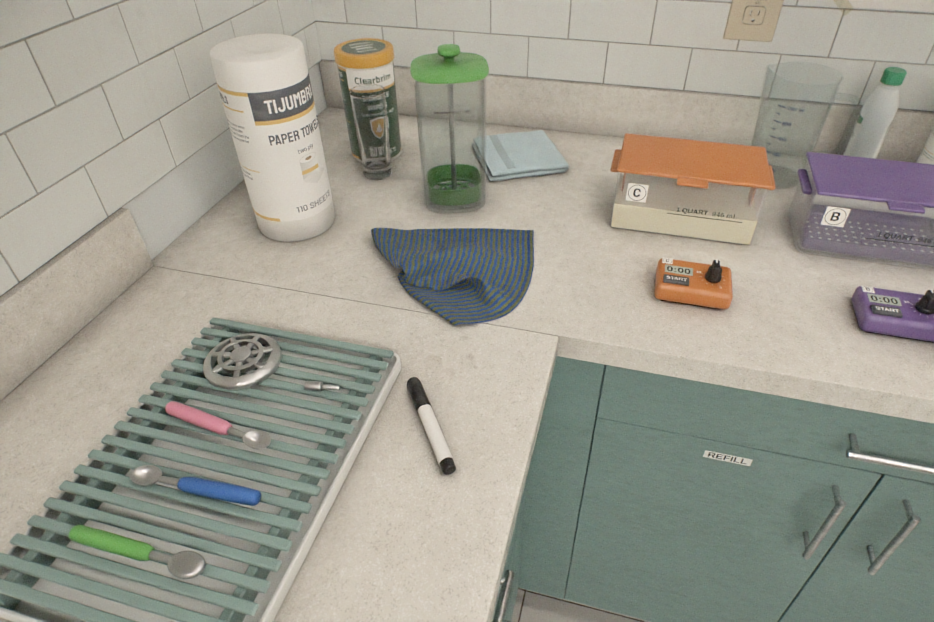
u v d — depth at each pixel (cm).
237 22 104.0
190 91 96.0
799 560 102.9
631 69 117.0
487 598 54.4
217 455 66.0
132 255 88.6
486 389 73.3
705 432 89.6
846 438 83.1
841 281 88.2
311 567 56.8
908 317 77.6
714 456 92.2
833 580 103.9
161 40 88.7
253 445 62.4
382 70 107.2
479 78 89.3
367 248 96.0
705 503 99.9
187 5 92.4
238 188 110.9
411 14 121.5
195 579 55.7
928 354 76.8
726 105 115.5
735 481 94.6
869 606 105.8
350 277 90.3
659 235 97.7
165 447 66.9
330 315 83.9
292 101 84.5
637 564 117.0
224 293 87.8
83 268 80.9
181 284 89.6
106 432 69.1
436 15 120.3
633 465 98.7
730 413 85.9
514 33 118.5
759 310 83.6
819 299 85.2
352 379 74.2
